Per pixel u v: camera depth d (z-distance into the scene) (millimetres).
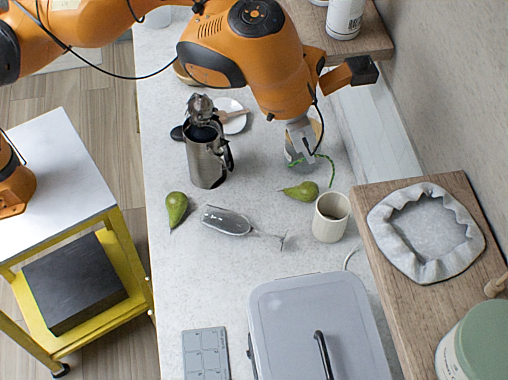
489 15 755
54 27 812
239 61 706
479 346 621
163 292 1291
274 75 708
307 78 759
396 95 1144
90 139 2663
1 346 2106
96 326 1935
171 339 1230
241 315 1263
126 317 1969
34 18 804
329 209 1380
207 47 716
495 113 779
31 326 1944
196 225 1390
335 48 1089
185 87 1645
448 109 922
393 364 1205
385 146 1233
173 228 1385
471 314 642
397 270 786
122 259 2078
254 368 1093
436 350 719
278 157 1508
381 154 1267
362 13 1062
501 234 810
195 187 1452
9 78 879
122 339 2131
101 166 2576
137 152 2623
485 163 828
